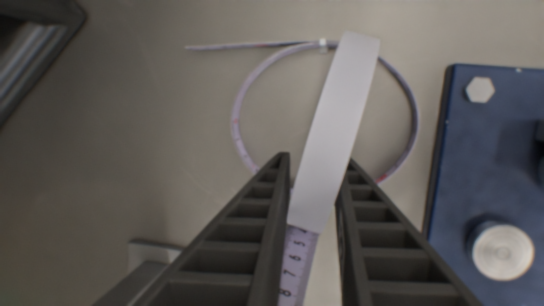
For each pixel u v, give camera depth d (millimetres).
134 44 215
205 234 90
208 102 212
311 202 120
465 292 69
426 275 82
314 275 216
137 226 231
